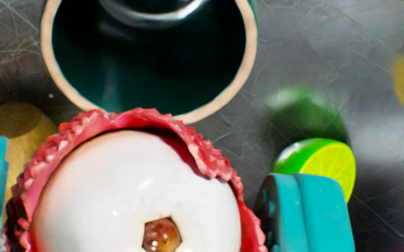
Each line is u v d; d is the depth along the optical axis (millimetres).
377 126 507
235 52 411
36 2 461
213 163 137
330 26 471
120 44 453
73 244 131
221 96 405
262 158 518
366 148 515
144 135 141
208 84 419
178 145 140
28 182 132
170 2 455
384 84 491
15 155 462
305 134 509
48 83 488
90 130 141
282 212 144
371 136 510
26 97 493
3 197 136
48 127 473
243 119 503
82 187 133
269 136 509
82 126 133
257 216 154
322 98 496
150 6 457
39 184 137
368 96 496
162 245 131
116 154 135
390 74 488
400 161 520
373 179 527
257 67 484
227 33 432
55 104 496
